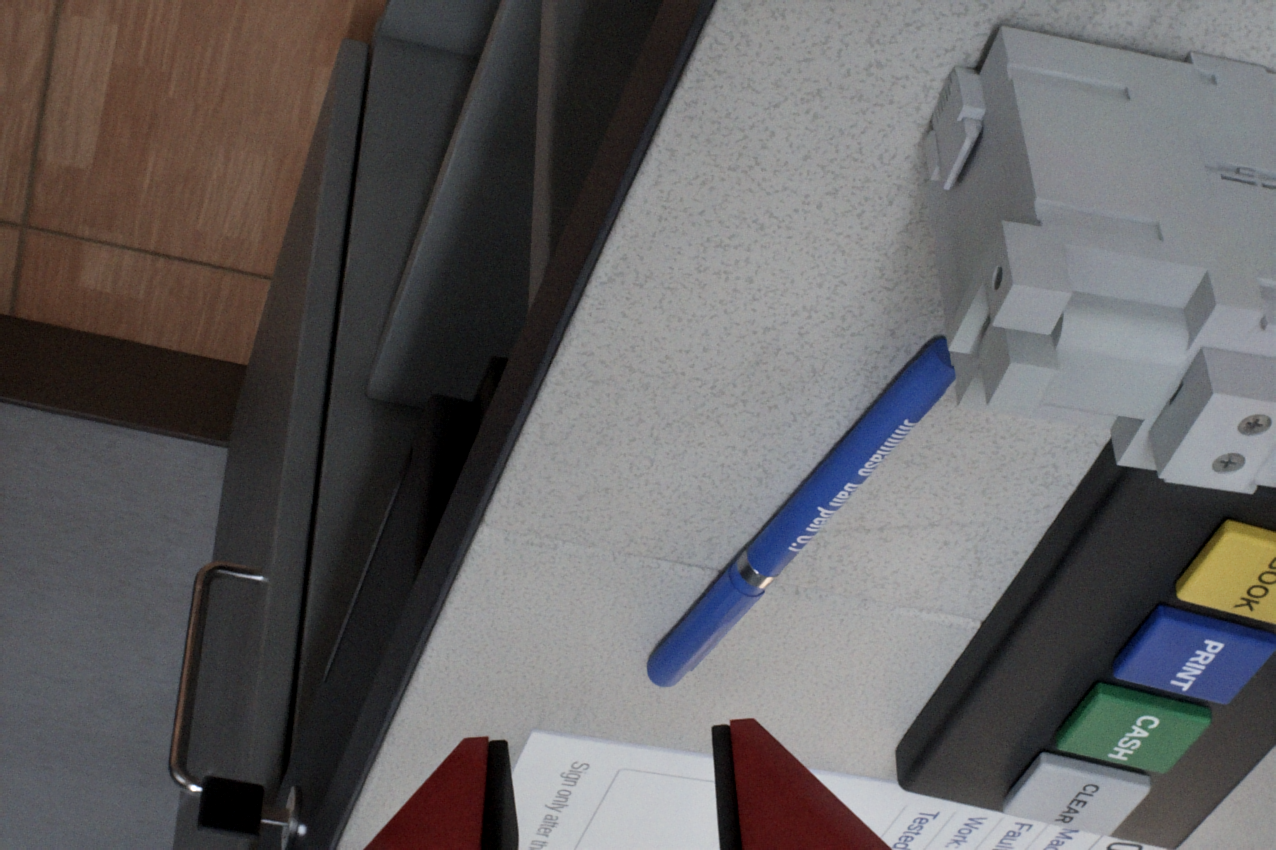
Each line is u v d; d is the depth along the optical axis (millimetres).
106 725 1588
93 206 1687
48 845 1510
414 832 208
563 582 539
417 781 616
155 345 1817
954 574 537
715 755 218
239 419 1642
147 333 1805
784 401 485
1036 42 392
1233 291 361
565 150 706
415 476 668
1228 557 493
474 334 1186
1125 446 388
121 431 1760
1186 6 395
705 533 523
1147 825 596
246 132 1628
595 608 548
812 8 396
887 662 568
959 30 400
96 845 1524
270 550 1157
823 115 417
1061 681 547
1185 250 364
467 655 564
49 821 1523
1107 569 510
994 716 562
